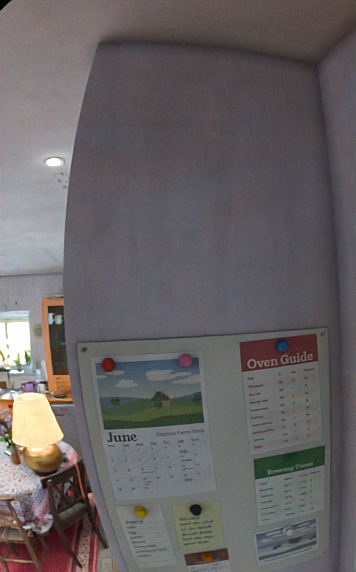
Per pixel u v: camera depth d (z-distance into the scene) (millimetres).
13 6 303
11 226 1729
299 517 640
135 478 526
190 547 550
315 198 683
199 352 584
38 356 4037
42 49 470
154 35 543
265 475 617
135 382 540
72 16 409
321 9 507
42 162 1025
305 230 672
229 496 588
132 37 532
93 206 526
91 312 521
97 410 511
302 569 641
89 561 1836
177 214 582
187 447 566
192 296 587
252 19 536
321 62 688
